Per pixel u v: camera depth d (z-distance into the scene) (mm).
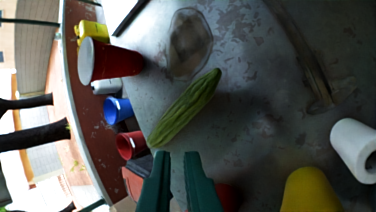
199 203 60
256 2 164
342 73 125
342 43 119
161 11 242
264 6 160
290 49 154
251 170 197
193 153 107
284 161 172
